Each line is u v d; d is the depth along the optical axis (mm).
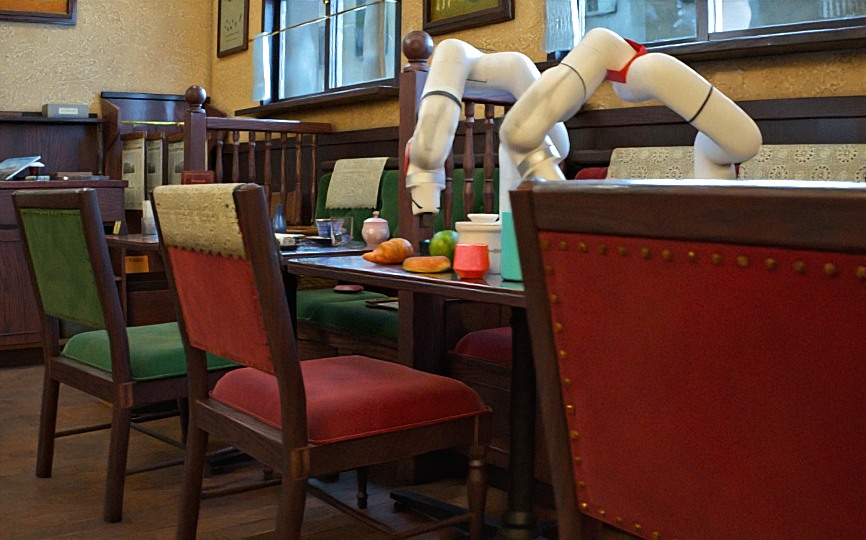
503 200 1964
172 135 4545
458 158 3103
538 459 2197
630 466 807
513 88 1783
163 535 1968
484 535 1942
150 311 4365
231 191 1479
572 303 817
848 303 568
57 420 2943
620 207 727
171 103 4658
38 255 2206
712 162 1609
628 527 836
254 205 1459
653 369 745
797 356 614
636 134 2593
